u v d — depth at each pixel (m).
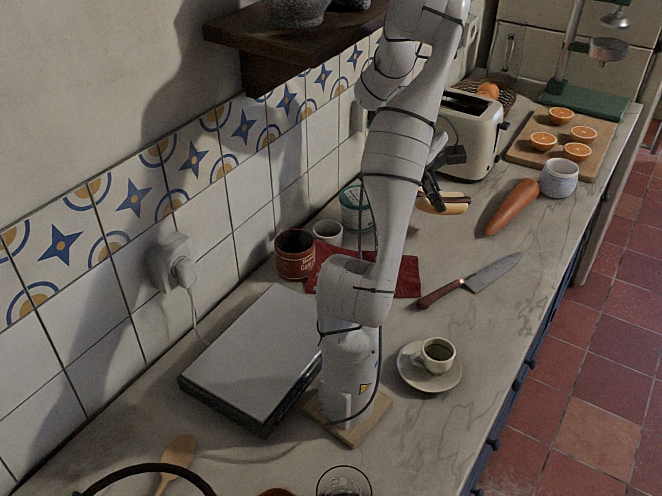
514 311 1.208
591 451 1.940
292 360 1.046
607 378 2.171
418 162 0.795
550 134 1.672
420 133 0.789
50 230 0.803
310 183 1.402
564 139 1.721
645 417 2.041
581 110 1.884
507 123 1.504
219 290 1.222
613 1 1.712
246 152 1.131
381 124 0.795
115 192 0.879
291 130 1.244
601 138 1.725
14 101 0.702
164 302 1.076
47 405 0.914
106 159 0.853
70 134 0.785
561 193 1.496
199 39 0.929
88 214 0.850
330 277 0.798
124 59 0.818
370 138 0.807
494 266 1.307
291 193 1.340
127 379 1.063
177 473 0.844
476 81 1.946
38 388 0.885
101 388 1.010
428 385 1.049
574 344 2.299
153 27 0.842
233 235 1.196
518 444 1.960
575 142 1.687
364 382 0.913
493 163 1.608
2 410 0.841
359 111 1.438
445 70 0.796
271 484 0.917
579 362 2.230
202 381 1.011
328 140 1.402
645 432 1.995
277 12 0.881
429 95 0.789
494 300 1.233
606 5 1.855
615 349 2.279
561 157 1.642
